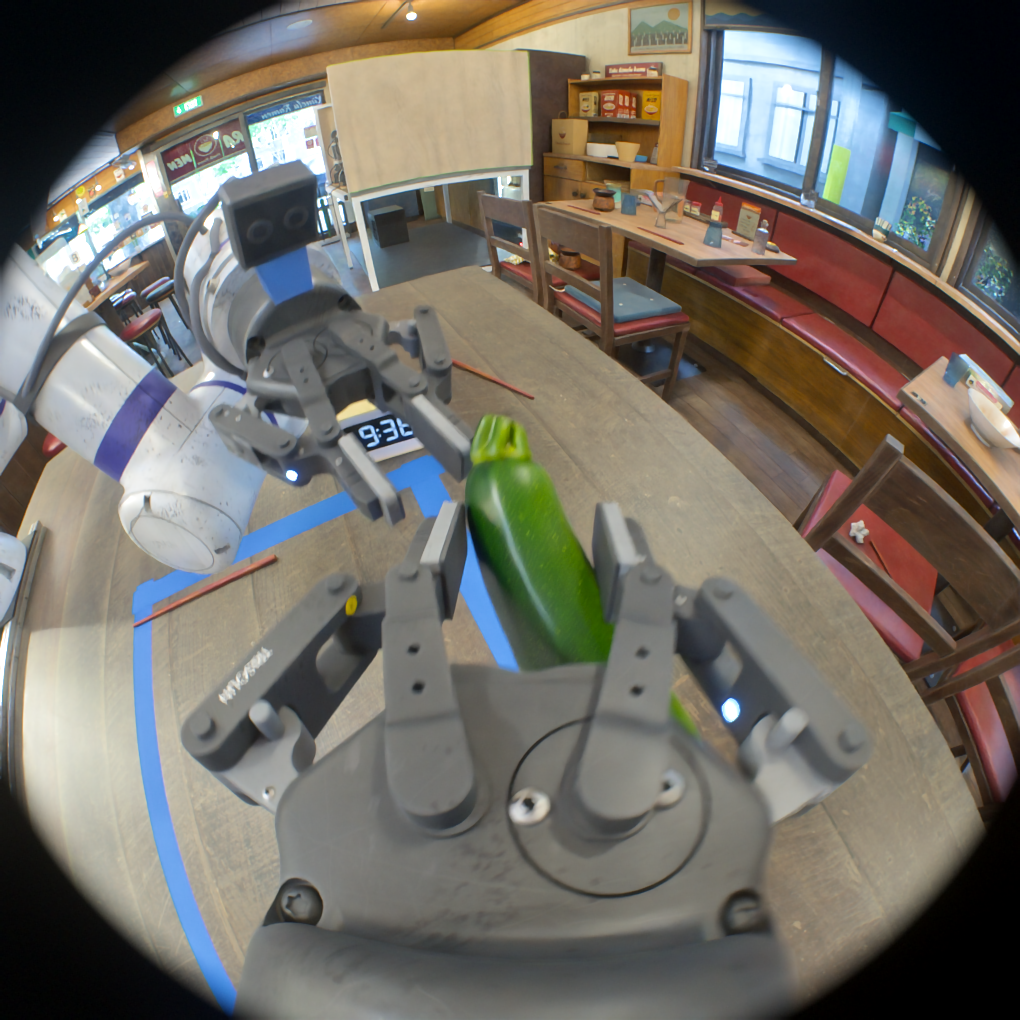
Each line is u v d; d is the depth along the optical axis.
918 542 0.395
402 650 0.072
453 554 0.120
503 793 0.053
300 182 0.119
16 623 0.315
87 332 0.149
